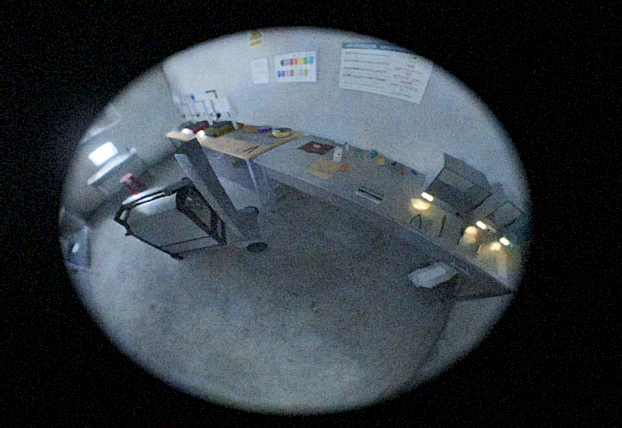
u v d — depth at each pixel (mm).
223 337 958
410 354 772
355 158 1099
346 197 859
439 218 736
